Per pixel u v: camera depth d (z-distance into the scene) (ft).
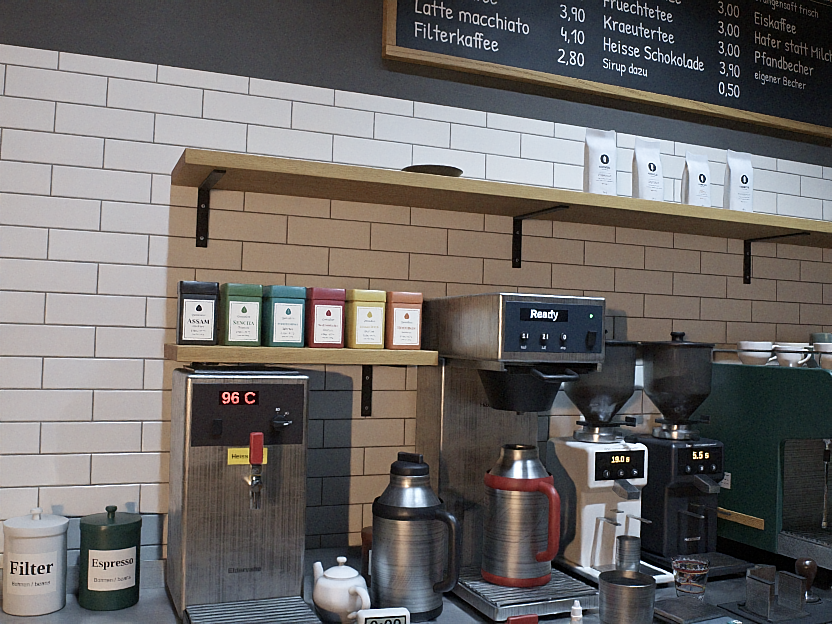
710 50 7.558
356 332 5.545
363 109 6.230
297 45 6.063
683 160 7.449
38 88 5.325
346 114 6.175
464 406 5.875
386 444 6.237
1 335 5.205
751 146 7.825
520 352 5.113
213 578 4.863
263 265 5.898
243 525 4.943
